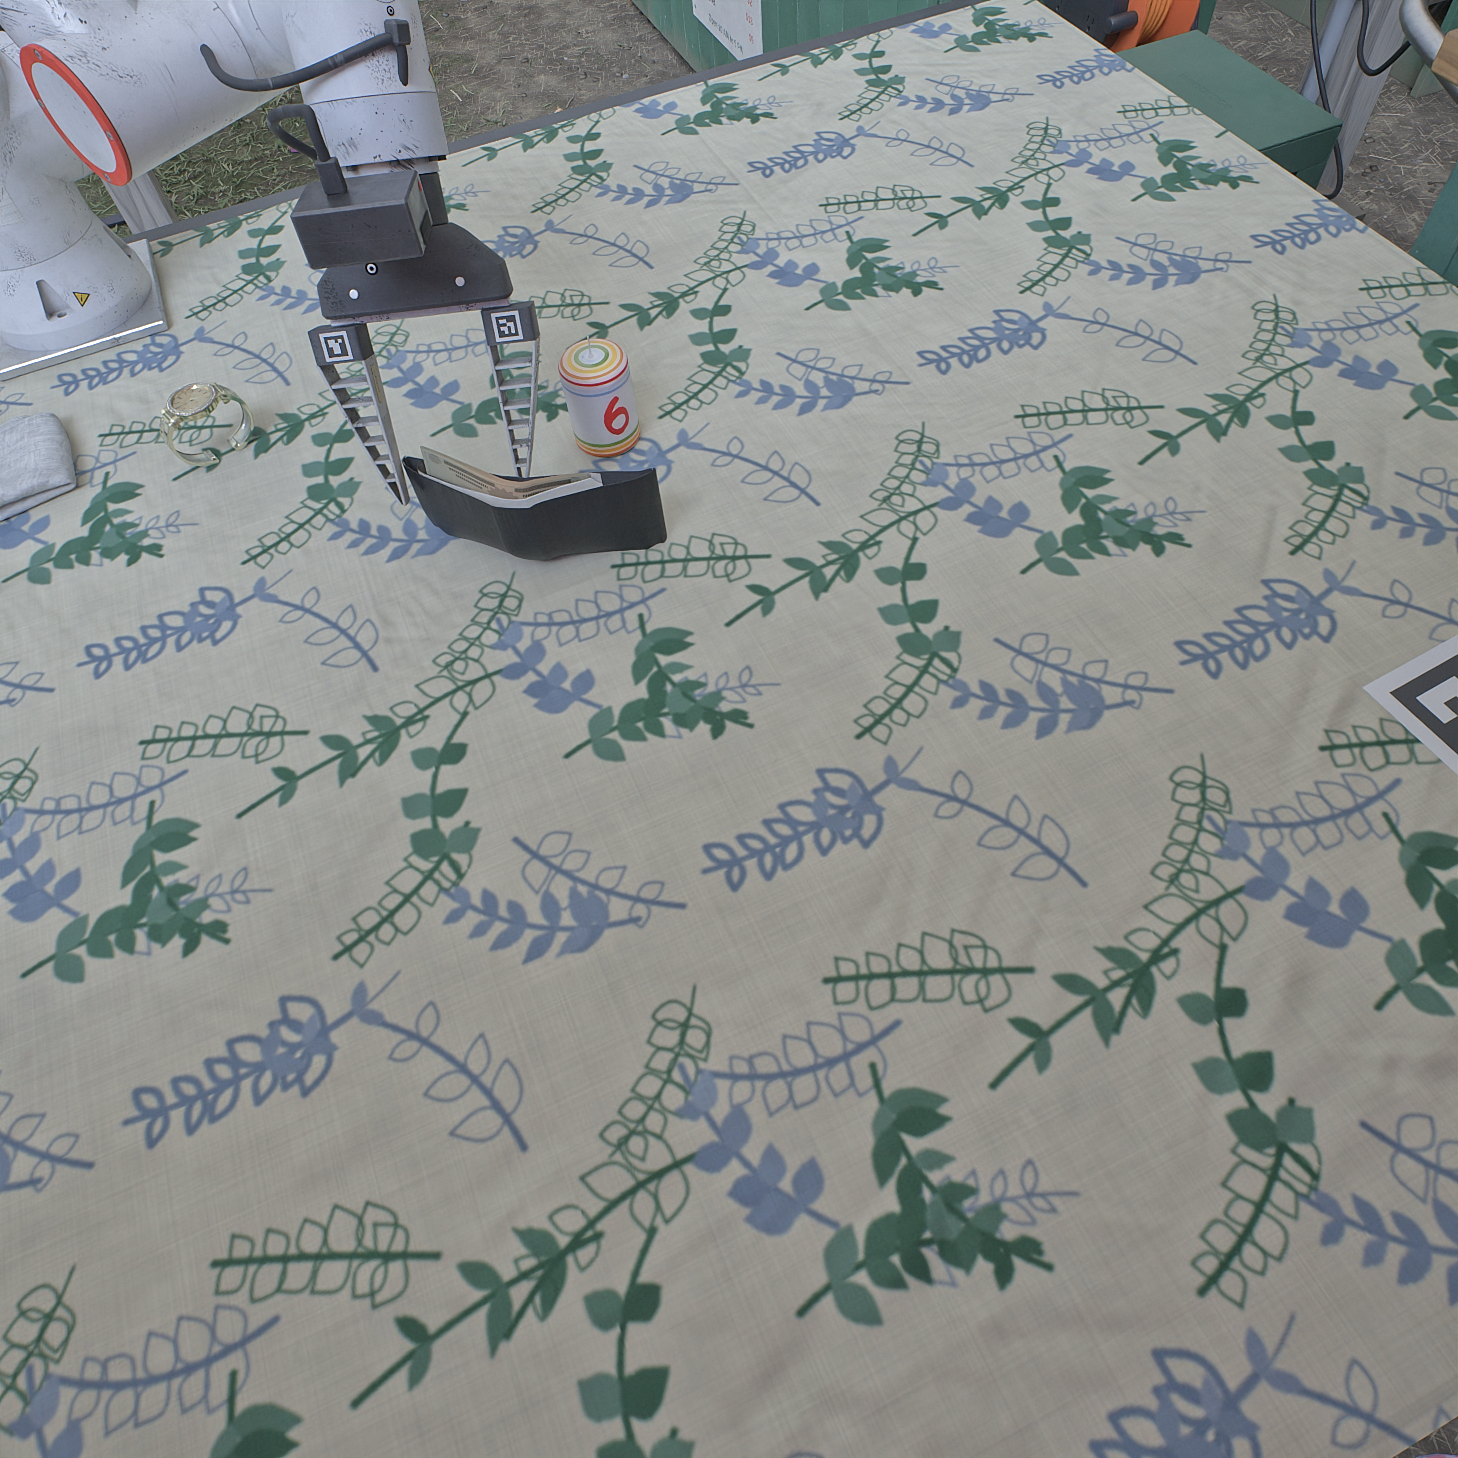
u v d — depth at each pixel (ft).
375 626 2.477
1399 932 1.909
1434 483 2.514
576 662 2.378
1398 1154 1.703
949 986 1.908
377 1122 1.838
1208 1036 1.828
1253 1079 1.784
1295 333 2.850
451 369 2.997
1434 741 2.123
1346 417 2.658
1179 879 1.994
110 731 2.355
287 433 2.888
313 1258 1.722
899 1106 1.797
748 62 3.924
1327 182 5.694
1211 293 2.969
